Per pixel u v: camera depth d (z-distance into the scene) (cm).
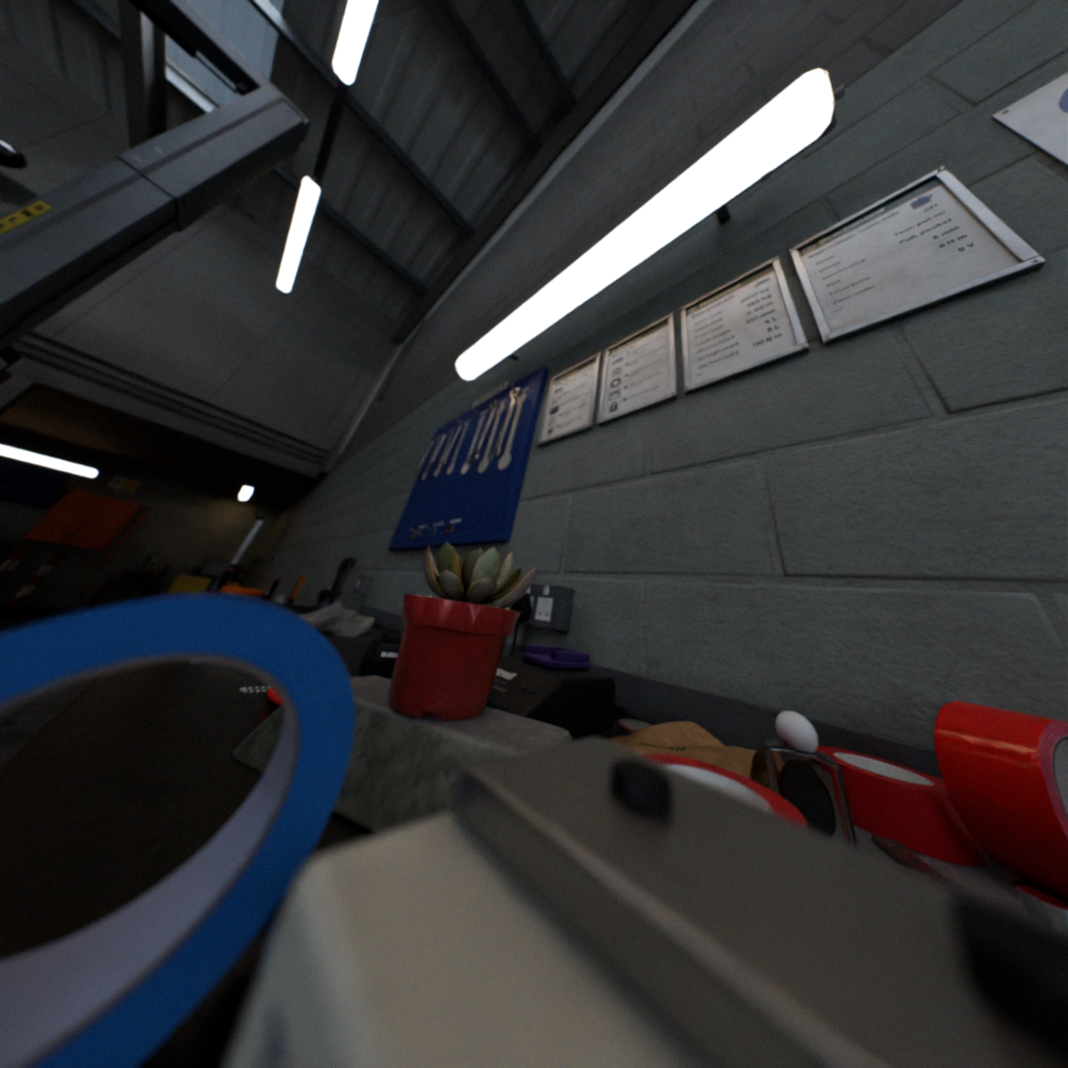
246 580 531.8
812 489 48.1
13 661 7.5
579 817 6.4
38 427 434.4
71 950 8.5
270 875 9.4
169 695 30.3
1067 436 34.5
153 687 31.5
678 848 5.9
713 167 76.5
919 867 20.9
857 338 53.8
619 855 5.5
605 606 62.5
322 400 488.9
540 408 117.4
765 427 57.4
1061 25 54.7
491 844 6.4
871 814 25.5
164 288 386.0
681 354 80.5
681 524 59.7
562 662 41.5
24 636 7.7
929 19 75.9
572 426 97.2
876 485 43.3
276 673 10.5
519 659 45.3
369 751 20.0
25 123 334.5
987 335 42.7
